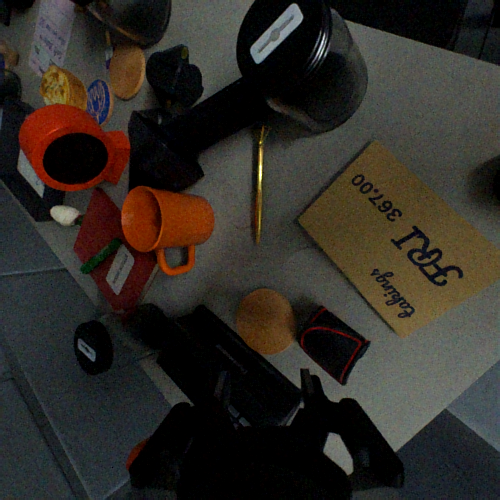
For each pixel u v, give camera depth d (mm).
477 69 249
